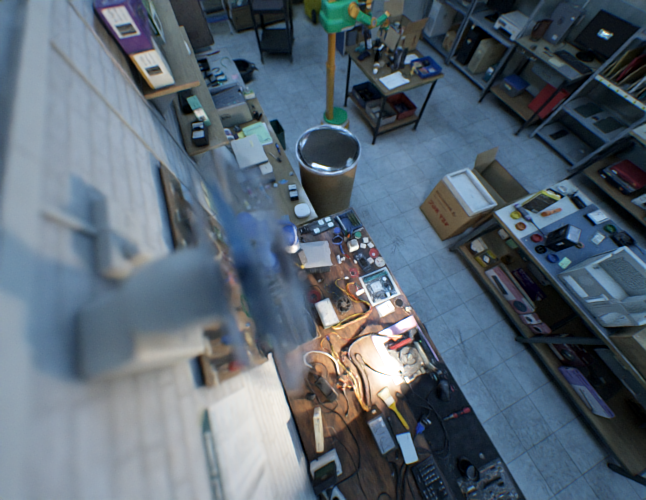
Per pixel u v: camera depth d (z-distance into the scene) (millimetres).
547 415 1887
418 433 1099
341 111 3111
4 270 240
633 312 1408
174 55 1030
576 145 2900
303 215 1755
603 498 1684
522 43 2701
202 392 518
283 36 3841
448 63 3742
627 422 1726
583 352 1753
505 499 991
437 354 1234
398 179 2867
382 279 1389
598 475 1735
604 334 1410
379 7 3492
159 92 932
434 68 2553
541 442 1818
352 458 1065
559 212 1759
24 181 299
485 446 1075
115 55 837
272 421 862
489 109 3356
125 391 339
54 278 307
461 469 1041
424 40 4090
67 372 276
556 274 1564
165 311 244
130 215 478
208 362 554
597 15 2357
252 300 257
